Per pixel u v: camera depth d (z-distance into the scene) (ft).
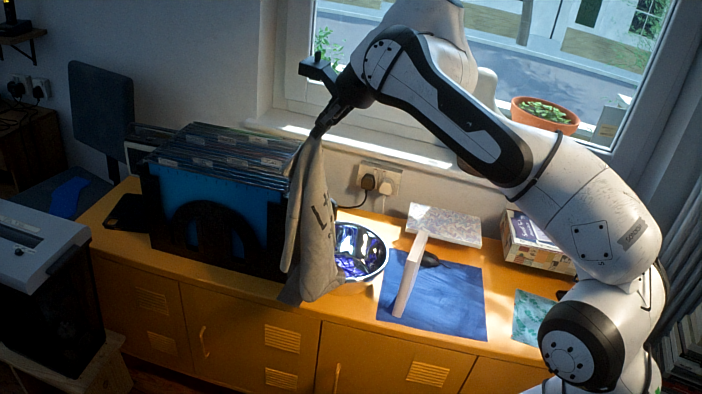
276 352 3.874
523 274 4.166
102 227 3.886
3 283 2.769
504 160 1.483
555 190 1.470
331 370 3.857
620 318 1.399
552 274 4.222
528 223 4.169
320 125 2.409
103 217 4.009
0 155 4.914
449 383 3.645
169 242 3.660
